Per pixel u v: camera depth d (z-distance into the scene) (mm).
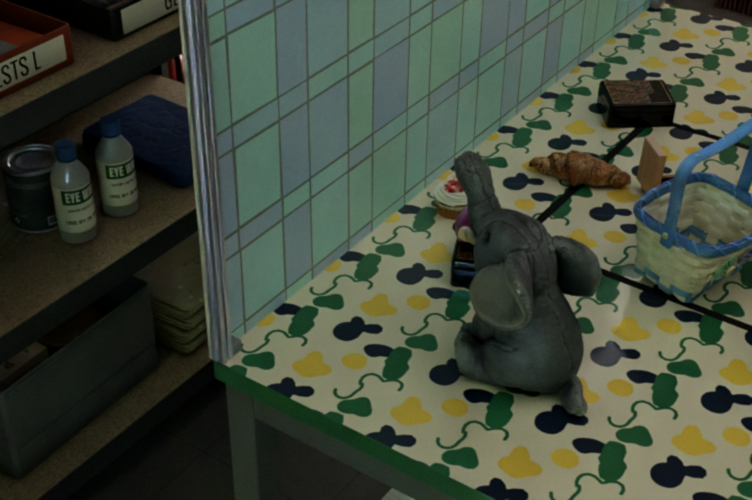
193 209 2341
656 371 1617
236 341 1628
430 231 1880
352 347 1649
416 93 1847
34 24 2017
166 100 2629
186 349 2572
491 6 1959
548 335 1515
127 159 2256
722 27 2504
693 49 2418
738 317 1715
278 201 1627
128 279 2462
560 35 2234
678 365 1628
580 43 2328
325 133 1668
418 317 1705
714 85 2292
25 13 2017
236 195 1540
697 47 2425
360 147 1761
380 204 1871
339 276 1781
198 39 1343
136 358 2469
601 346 1658
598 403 1564
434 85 1887
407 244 1851
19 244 2238
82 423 2388
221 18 1395
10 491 2263
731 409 1559
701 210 1832
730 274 1762
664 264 1714
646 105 2132
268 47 1490
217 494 2438
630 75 2322
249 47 1458
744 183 1777
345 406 1553
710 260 1659
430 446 1496
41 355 2342
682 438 1514
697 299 1748
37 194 2222
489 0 1946
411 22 1761
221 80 1434
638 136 2131
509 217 1520
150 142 2480
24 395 2212
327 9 1569
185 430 2587
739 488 1446
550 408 1555
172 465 2502
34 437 2275
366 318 1701
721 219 1813
